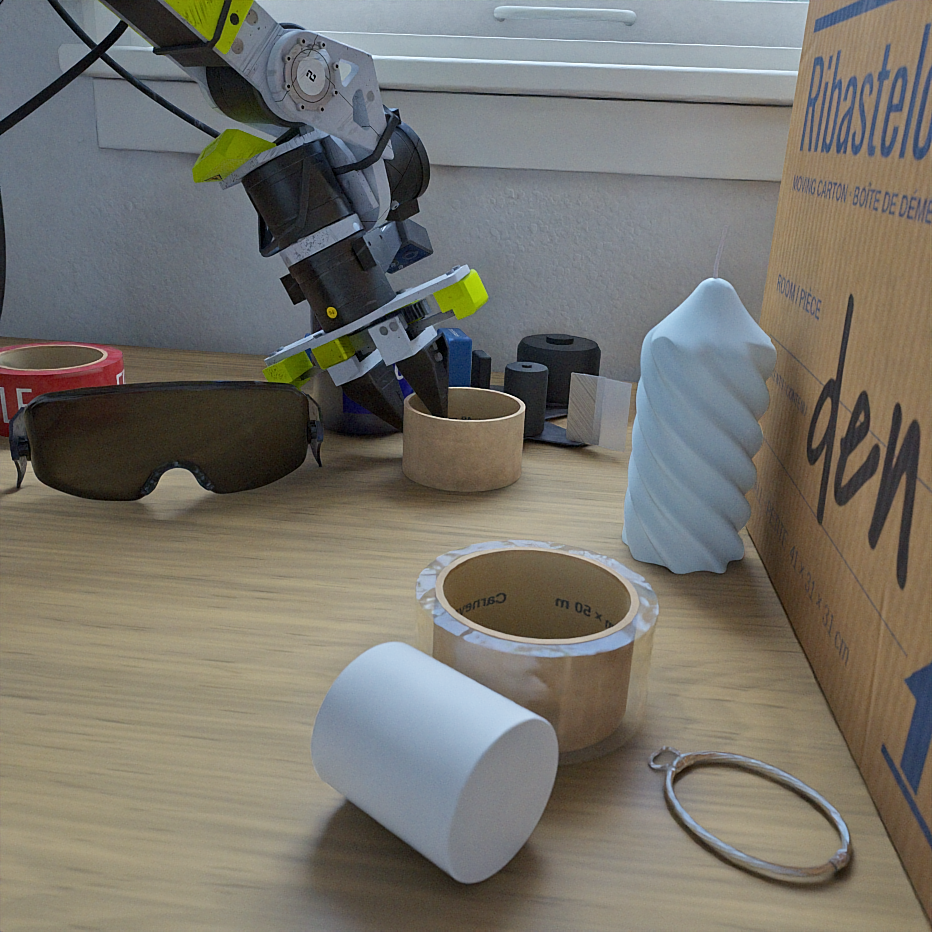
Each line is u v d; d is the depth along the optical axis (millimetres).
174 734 351
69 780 325
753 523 540
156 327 944
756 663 417
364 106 563
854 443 378
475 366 729
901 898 290
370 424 691
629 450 692
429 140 839
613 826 314
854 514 372
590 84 785
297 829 307
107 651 403
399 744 280
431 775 270
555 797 327
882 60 379
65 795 317
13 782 322
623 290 874
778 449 498
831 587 393
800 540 444
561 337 792
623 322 884
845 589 375
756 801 330
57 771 329
